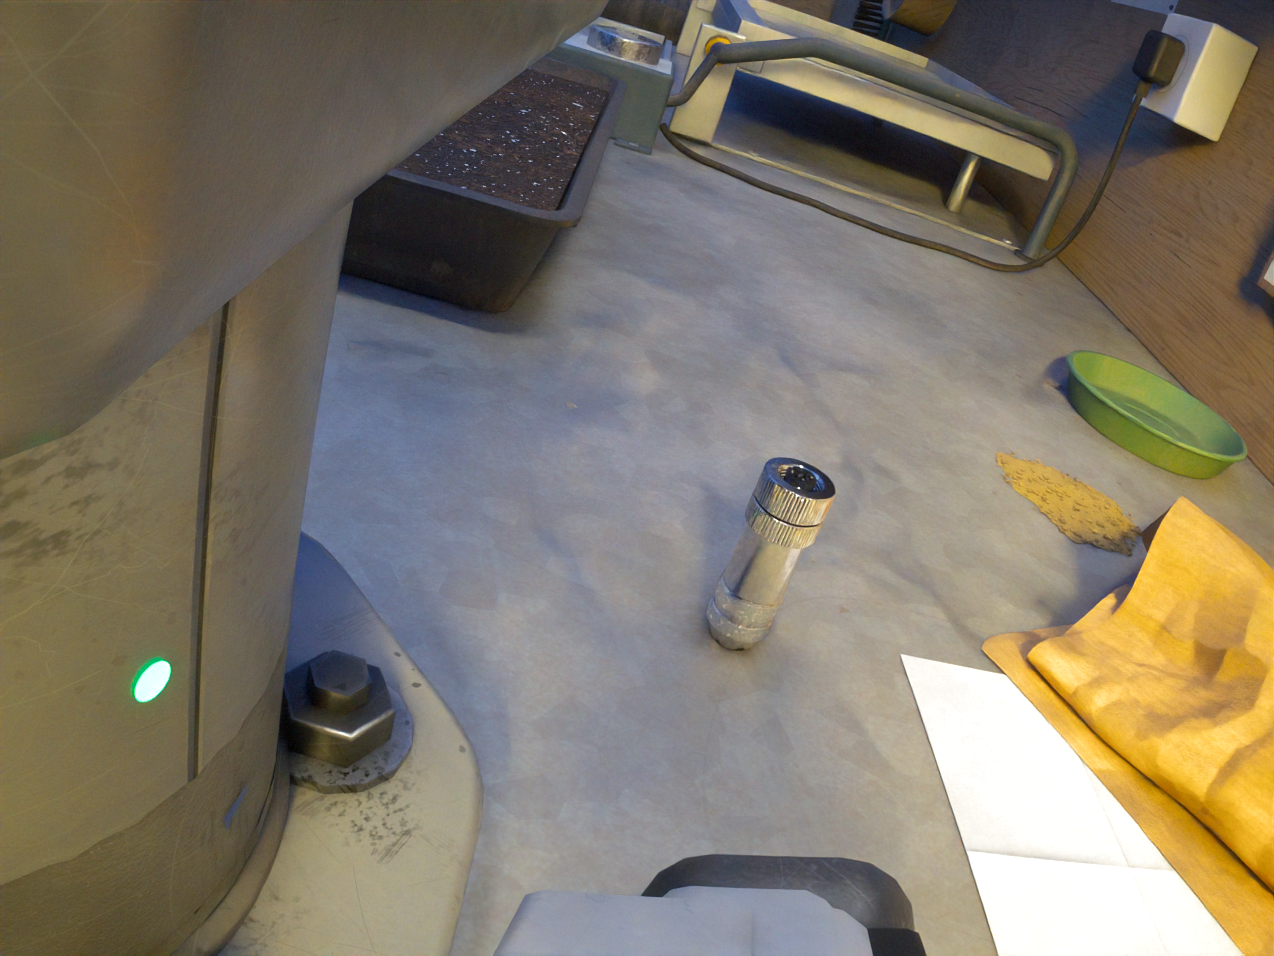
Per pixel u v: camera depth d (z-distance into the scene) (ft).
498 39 0.261
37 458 0.205
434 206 1.261
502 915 0.609
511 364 1.269
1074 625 1.049
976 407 1.649
